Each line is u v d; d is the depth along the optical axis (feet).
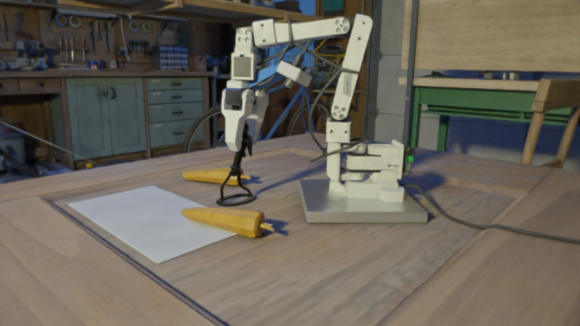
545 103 3.381
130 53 14.443
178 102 14.018
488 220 1.780
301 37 1.768
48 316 0.990
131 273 1.213
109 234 1.575
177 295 1.113
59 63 12.461
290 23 1.764
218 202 1.926
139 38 14.605
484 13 5.378
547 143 9.407
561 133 9.180
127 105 12.619
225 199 2.010
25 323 0.959
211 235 1.570
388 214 1.718
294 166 2.746
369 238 1.576
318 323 1.038
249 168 2.673
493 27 5.328
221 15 9.667
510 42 5.215
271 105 16.262
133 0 7.611
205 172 2.288
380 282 1.242
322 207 1.765
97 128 12.029
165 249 1.440
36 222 1.597
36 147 12.658
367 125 12.810
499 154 10.186
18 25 11.646
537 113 3.463
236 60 1.800
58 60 12.710
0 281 1.147
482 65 5.497
